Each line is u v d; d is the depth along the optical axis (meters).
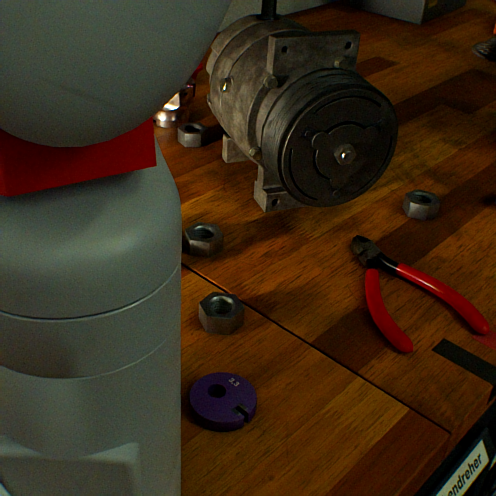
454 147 0.796
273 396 0.455
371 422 0.441
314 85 0.550
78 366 0.263
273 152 0.563
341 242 0.615
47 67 0.180
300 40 0.575
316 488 0.397
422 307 0.544
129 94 0.197
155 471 0.325
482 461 0.554
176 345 0.303
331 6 1.281
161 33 0.192
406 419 0.445
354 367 0.483
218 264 0.576
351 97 0.547
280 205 0.651
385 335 0.506
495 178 0.737
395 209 0.669
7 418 0.288
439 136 0.819
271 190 0.644
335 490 0.397
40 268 0.236
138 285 0.255
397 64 1.028
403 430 0.437
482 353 0.503
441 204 0.683
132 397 0.285
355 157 0.577
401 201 0.683
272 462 0.411
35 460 0.293
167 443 0.325
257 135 0.611
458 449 0.653
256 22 0.656
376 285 0.548
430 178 0.728
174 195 0.274
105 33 0.182
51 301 0.243
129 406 0.287
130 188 0.262
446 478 0.521
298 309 0.533
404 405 0.456
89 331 0.254
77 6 0.174
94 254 0.240
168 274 0.270
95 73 0.187
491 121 0.867
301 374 0.474
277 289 0.552
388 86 0.949
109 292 0.248
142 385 0.286
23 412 0.279
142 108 0.205
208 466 0.406
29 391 0.271
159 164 0.280
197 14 0.197
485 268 0.594
